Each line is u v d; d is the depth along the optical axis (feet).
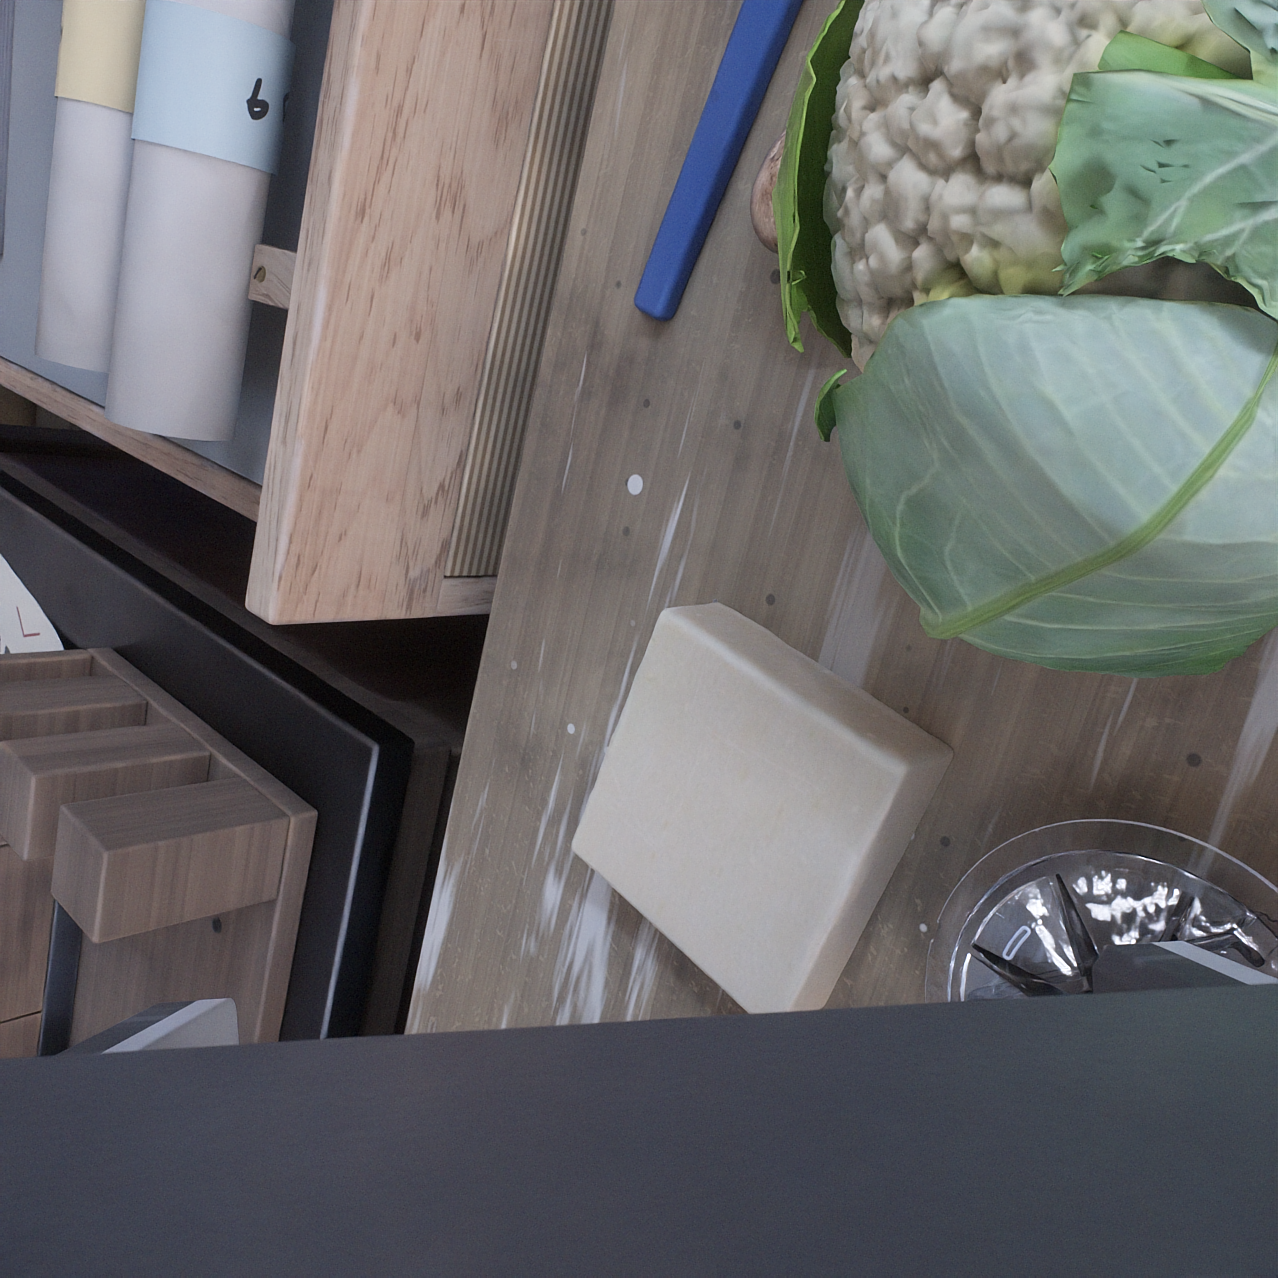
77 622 2.200
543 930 1.379
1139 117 0.453
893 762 0.963
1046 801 0.966
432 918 1.519
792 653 1.111
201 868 1.562
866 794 0.978
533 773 1.379
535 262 1.425
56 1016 2.151
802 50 1.090
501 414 1.469
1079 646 0.631
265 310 1.722
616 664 1.282
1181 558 0.521
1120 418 0.499
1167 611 0.572
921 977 1.050
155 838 1.505
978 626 0.666
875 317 0.658
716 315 1.171
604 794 1.181
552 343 1.327
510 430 1.489
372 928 1.702
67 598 2.225
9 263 2.340
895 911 1.065
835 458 1.086
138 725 1.921
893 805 0.972
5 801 1.656
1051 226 0.523
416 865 1.783
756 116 1.128
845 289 0.698
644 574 1.250
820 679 1.072
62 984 2.137
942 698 1.024
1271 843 0.855
